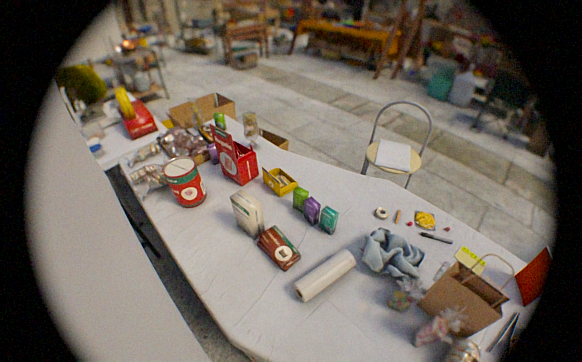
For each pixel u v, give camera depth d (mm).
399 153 1405
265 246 897
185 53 6265
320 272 782
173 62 5636
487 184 2308
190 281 841
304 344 697
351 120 3235
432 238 949
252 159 1145
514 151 2772
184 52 6374
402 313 747
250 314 756
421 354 655
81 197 437
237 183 1201
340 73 4666
